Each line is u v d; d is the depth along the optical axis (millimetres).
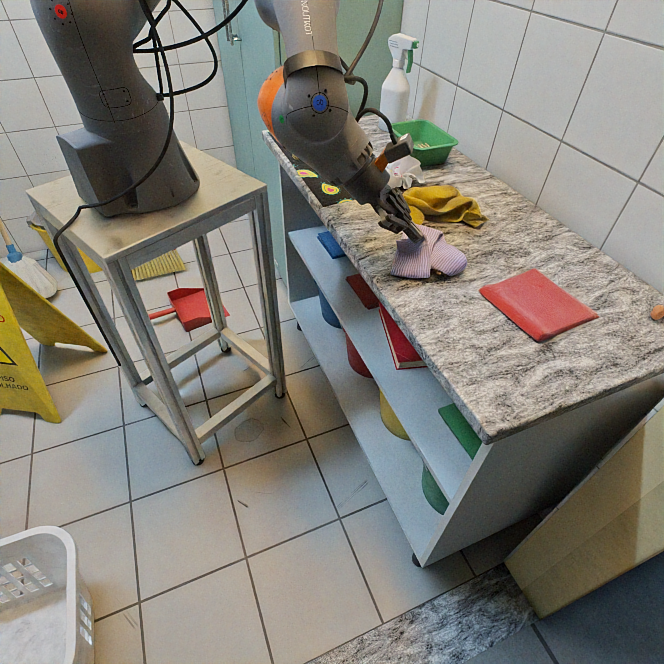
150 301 2029
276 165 1582
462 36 1124
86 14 694
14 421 1567
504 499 963
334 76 629
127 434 1538
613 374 676
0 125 1873
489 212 1012
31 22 1693
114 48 744
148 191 923
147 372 1559
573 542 957
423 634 1138
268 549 1278
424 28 1255
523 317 743
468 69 1136
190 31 1907
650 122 761
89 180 870
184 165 997
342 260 1470
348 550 1280
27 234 2218
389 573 1239
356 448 1513
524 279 830
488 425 608
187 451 1406
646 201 803
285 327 1924
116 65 762
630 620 1169
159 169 917
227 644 1117
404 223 779
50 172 2068
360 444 1382
